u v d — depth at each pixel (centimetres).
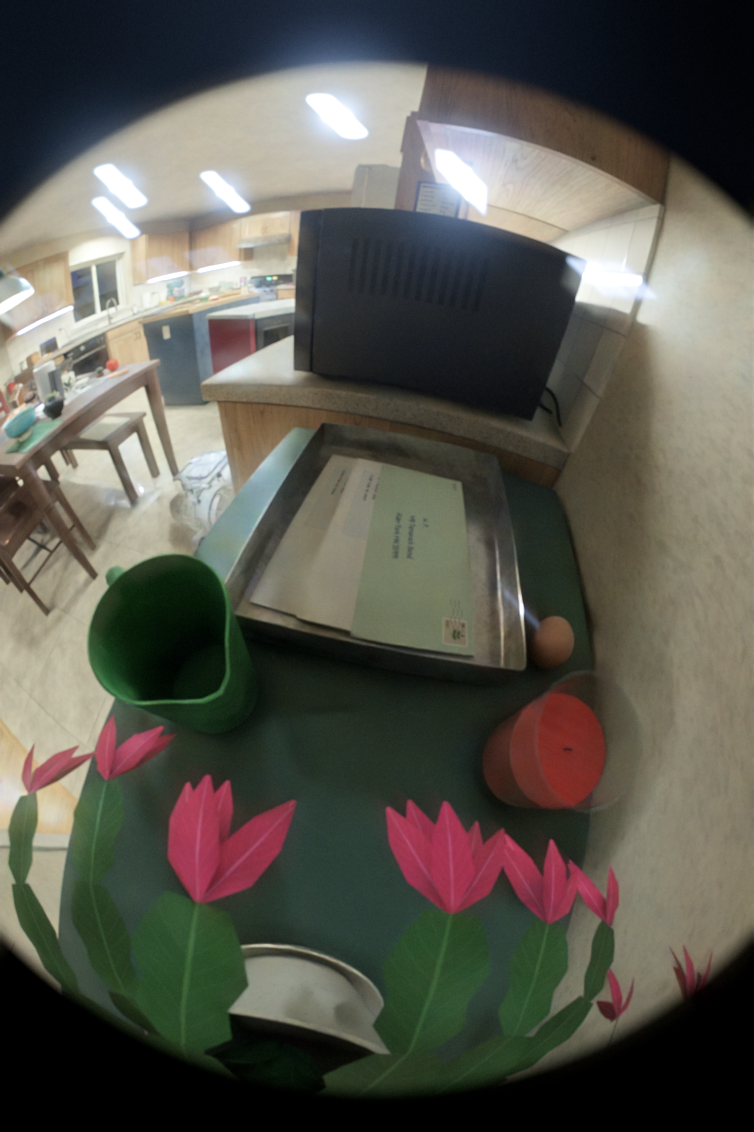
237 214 215.3
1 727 63.2
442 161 18.0
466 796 19.9
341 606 27.7
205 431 200.6
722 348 10.6
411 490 38.0
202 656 23.5
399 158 94.2
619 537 29.1
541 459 45.7
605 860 14.9
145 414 134.0
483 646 27.5
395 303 34.0
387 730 22.7
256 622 22.8
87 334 172.5
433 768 21.2
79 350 171.2
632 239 15.6
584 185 12.0
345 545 31.7
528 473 48.4
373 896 14.8
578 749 17.1
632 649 23.5
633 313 22.5
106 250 134.4
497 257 25.1
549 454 44.5
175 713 13.4
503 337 34.6
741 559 12.2
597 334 32.1
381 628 26.8
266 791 18.8
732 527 13.2
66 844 29.8
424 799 19.7
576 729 18.0
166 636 20.3
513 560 29.4
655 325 19.1
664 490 21.8
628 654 23.9
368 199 70.8
